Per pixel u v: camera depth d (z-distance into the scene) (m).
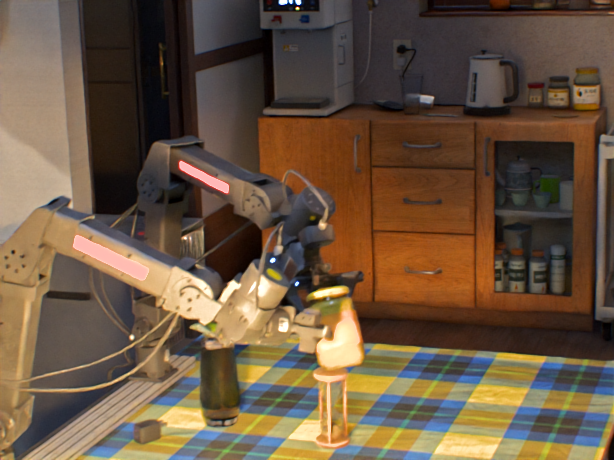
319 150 5.201
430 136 5.051
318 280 2.138
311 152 5.213
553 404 2.369
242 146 5.389
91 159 4.089
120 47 6.069
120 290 3.484
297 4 5.107
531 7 5.401
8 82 3.969
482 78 5.091
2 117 4.002
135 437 2.253
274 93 5.653
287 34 5.292
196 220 3.803
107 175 6.238
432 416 2.330
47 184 4.006
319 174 5.223
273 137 5.247
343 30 5.325
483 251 5.089
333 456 2.171
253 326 1.859
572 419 2.296
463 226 5.091
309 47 5.277
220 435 2.275
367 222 5.207
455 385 2.480
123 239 1.891
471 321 5.230
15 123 3.993
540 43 5.284
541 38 5.278
